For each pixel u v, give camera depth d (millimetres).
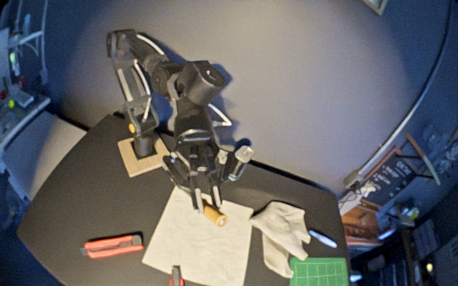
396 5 196
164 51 509
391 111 497
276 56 484
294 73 512
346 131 620
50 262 178
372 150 652
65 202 311
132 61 397
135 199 428
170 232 404
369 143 631
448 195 704
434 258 569
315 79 510
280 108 613
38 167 432
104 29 425
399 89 422
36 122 548
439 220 745
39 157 461
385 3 213
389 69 390
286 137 697
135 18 411
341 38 386
